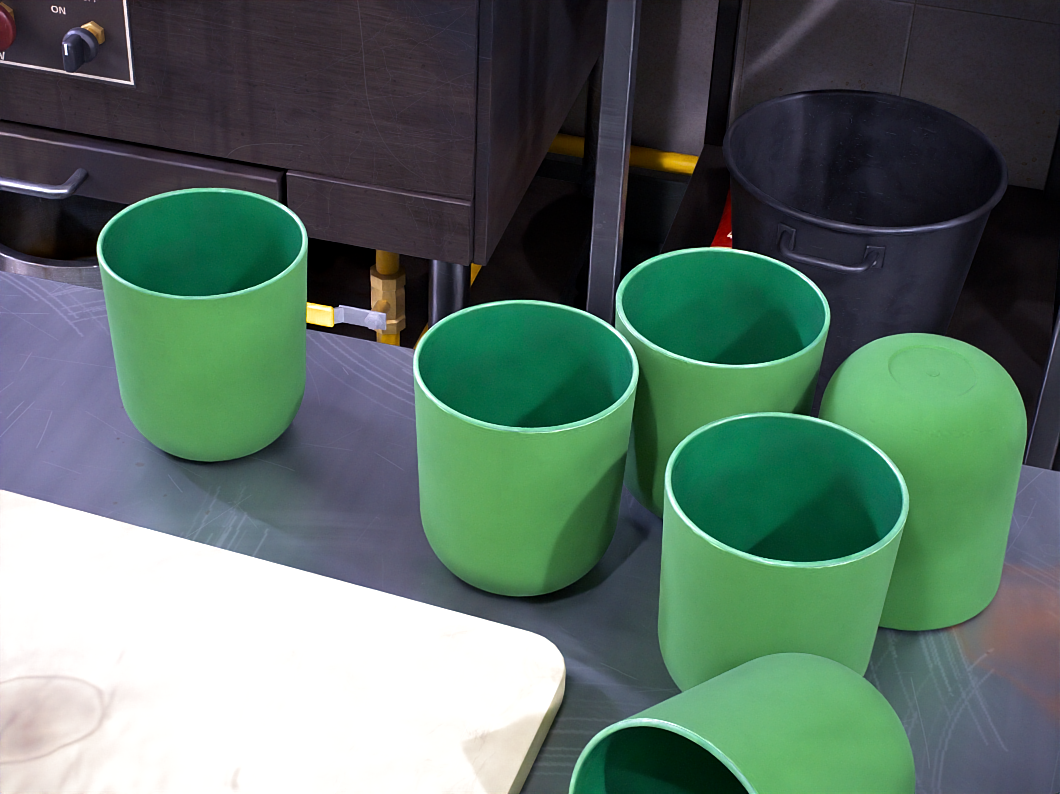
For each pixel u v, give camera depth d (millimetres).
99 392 814
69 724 643
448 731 648
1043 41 2331
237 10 1567
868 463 659
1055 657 708
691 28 2443
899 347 703
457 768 635
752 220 1752
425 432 683
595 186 1647
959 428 672
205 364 733
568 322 718
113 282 725
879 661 702
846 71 2421
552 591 715
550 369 733
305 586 702
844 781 563
